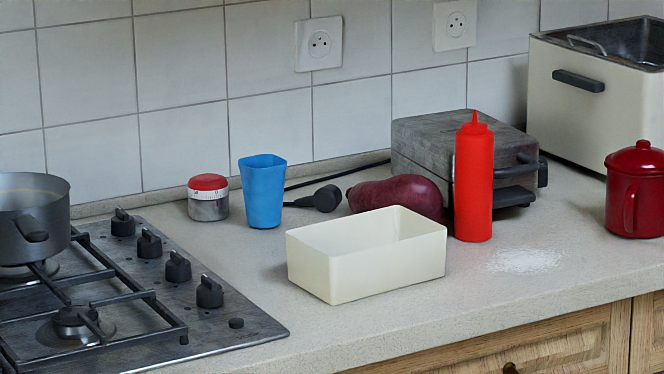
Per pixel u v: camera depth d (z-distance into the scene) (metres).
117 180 2.318
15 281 2.042
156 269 2.085
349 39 2.450
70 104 2.246
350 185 2.434
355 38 2.455
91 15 2.223
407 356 1.954
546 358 2.076
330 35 2.416
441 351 1.980
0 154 2.214
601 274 2.063
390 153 2.546
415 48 2.518
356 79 2.478
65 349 1.842
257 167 2.266
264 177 2.207
